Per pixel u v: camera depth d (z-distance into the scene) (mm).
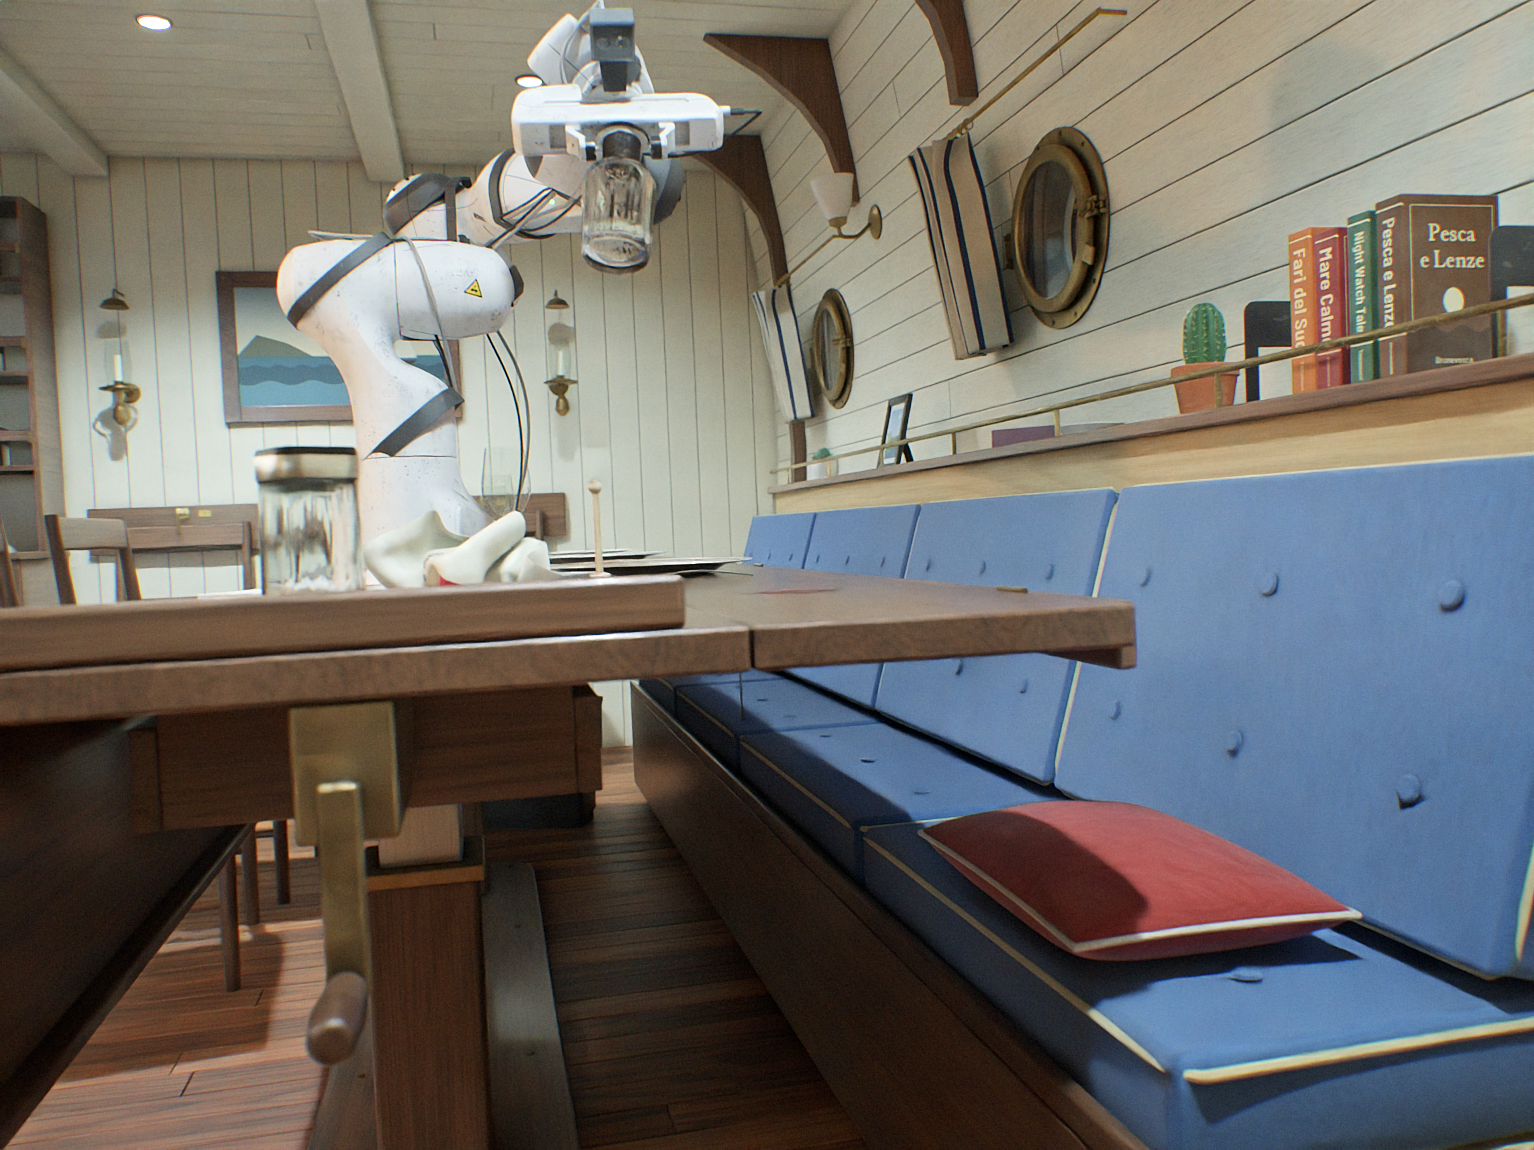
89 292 4051
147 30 3093
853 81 3229
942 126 2769
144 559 4112
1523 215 1315
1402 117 1468
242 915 2627
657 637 748
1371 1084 827
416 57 3341
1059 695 1545
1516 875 856
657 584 747
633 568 1579
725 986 2100
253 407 4154
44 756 930
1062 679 1547
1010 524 1810
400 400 1317
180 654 687
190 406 4132
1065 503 1653
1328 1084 820
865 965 1396
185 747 874
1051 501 1696
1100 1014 897
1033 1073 966
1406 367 1210
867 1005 1397
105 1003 982
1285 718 1124
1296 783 1090
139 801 867
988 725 1722
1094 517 1566
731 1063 1797
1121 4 2015
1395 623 1020
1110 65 2075
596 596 739
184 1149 1610
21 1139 1658
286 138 3957
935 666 1960
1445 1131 843
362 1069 1751
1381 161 1508
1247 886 960
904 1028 1272
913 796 1594
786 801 1808
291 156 4142
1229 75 1781
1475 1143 866
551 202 1495
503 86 3583
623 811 3449
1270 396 1742
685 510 4533
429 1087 1393
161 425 4113
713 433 4550
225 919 2171
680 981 2132
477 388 4348
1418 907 929
